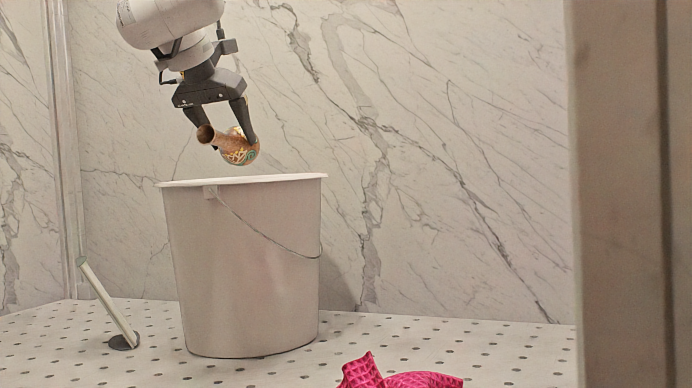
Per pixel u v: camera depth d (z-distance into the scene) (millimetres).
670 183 107
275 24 1182
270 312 914
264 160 1216
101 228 1417
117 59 1358
